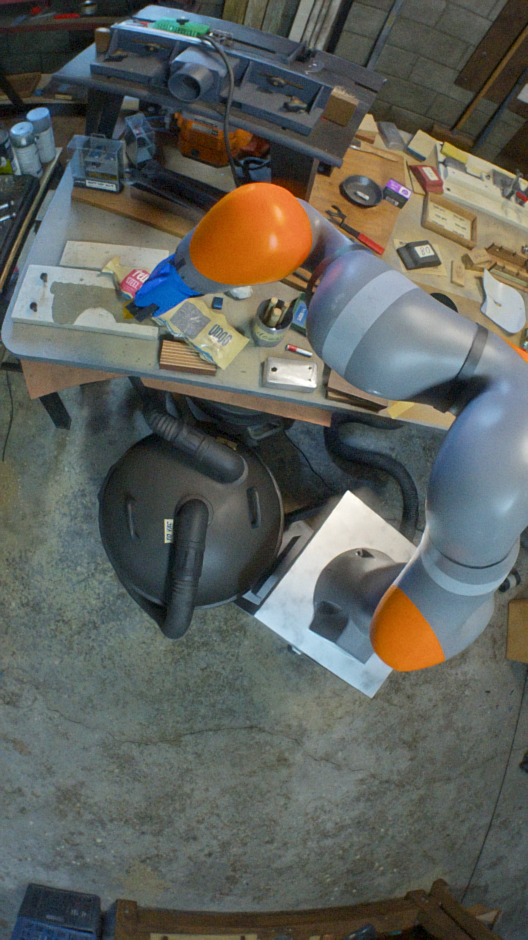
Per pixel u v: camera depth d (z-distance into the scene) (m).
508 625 2.009
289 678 1.818
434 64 1.813
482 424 0.429
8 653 1.643
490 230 1.274
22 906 1.214
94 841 1.531
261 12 1.598
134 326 0.993
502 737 1.916
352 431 2.052
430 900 1.568
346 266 0.493
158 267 0.743
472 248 1.225
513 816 1.843
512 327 1.182
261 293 1.085
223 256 0.555
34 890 1.364
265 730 1.761
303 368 1.034
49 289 0.976
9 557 1.717
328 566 1.133
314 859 1.665
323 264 0.536
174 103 0.730
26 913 1.180
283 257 0.535
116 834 1.558
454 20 1.491
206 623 1.807
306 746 1.773
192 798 1.652
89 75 0.713
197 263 0.602
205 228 0.559
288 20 1.703
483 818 1.819
